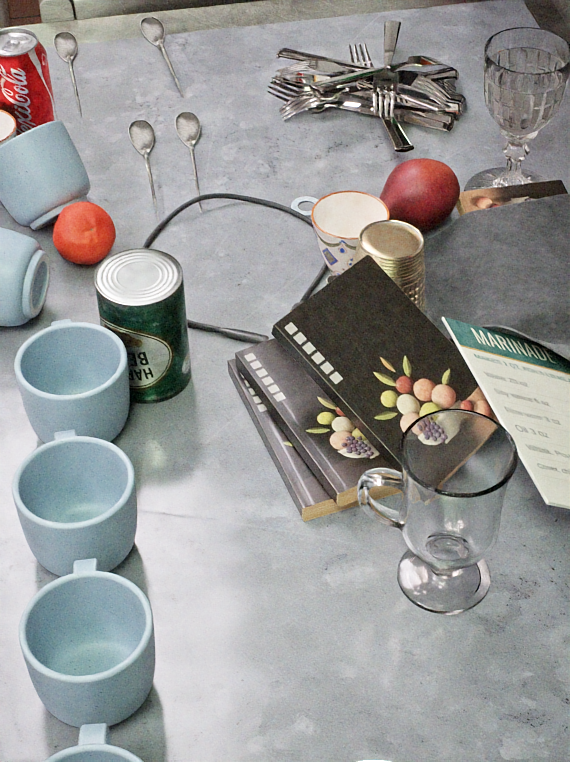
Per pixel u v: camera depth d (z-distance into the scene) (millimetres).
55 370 1124
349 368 1056
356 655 965
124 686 882
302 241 1295
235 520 1054
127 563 1025
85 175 1281
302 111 1450
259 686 948
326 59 1465
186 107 1457
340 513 1058
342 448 1062
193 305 1231
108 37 1562
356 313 1075
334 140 1412
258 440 1113
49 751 914
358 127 1428
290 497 1070
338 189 1352
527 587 1006
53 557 979
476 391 1069
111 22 1585
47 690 882
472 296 1227
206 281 1255
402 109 1431
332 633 979
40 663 871
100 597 937
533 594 1001
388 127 1369
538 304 1195
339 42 1548
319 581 1012
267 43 1547
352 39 1552
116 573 1019
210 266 1270
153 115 1447
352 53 1468
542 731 921
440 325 1206
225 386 1158
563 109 1448
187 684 950
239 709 935
